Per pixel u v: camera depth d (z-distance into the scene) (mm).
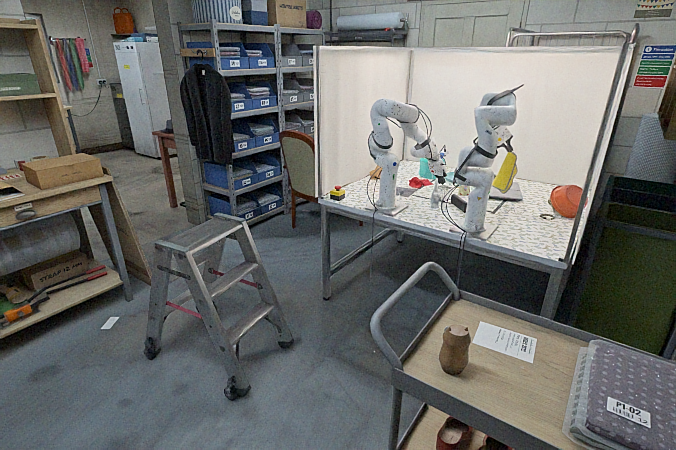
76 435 1767
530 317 1118
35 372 2115
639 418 757
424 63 2946
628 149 3108
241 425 1814
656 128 2690
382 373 2107
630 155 2911
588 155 2506
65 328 2451
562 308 2639
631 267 1864
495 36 3408
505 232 1971
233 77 3761
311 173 3321
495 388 903
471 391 895
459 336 895
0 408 1901
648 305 1875
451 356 915
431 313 2589
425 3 3642
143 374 2101
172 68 3309
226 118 3052
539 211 2229
